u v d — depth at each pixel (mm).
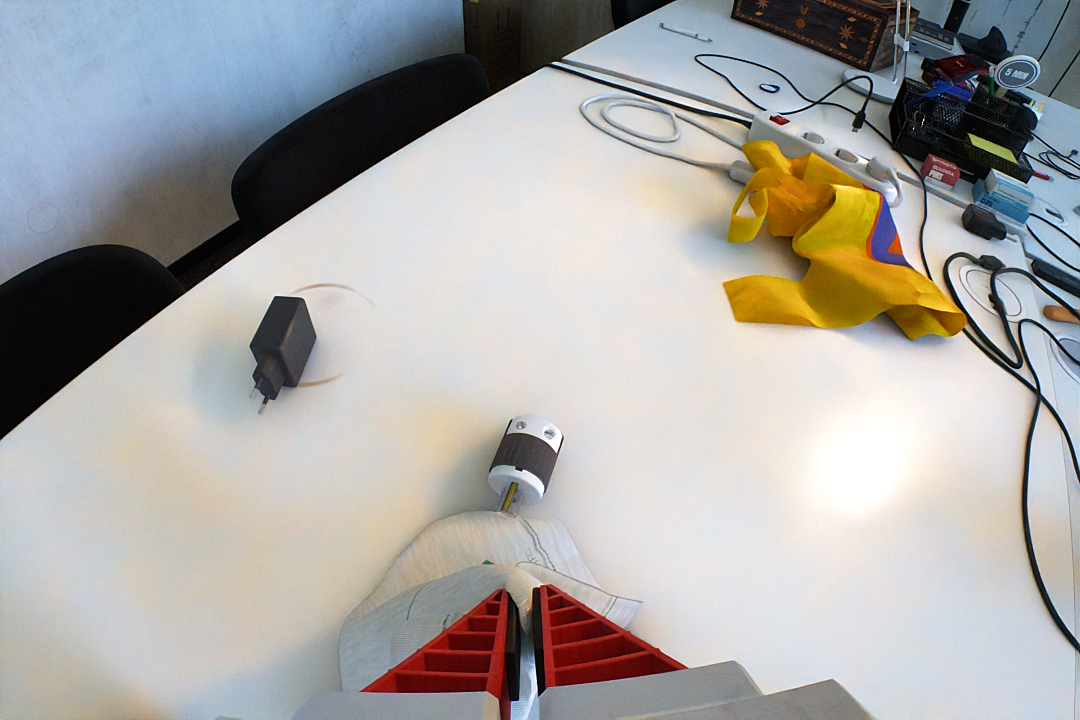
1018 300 388
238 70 1520
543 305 445
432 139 666
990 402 318
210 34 1384
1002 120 538
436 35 2084
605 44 890
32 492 355
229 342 448
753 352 388
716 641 251
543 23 2256
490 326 434
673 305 432
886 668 216
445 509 330
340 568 308
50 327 454
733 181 559
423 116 735
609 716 54
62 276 447
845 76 761
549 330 425
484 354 414
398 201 571
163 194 1540
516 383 393
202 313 477
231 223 1802
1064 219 492
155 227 1573
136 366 439
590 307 439
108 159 1343
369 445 368
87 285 463
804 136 574
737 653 244
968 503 268
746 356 386
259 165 556
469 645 95
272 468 360
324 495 344
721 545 289
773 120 585
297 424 385
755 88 739
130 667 266
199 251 1745
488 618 103
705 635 254
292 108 1754
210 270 1733
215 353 441
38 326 446
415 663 86
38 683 255
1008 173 486
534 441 315
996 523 253
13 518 339
